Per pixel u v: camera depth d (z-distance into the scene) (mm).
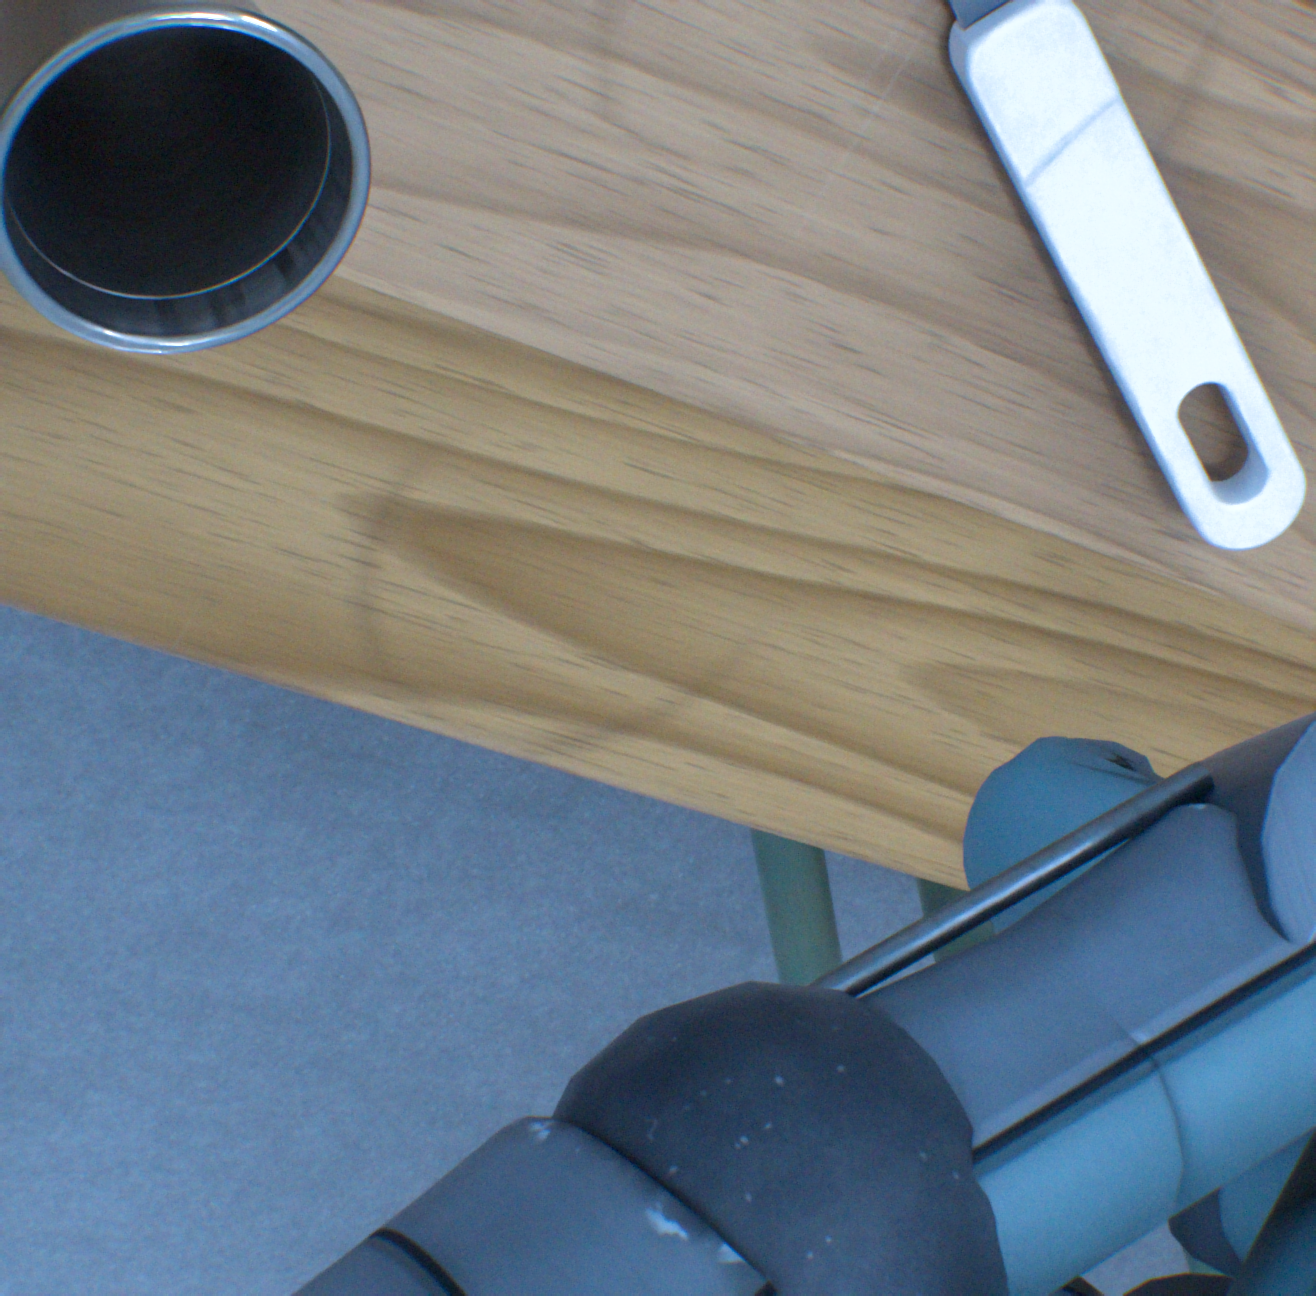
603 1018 1738
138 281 455
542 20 577
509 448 620
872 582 659
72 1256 1726
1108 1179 205
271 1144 1723
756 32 589
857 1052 201
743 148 600
